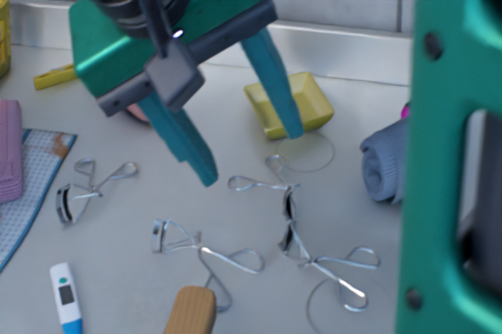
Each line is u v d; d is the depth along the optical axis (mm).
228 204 926
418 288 249
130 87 588
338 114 1041
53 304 825
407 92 1071
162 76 485
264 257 864
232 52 1119
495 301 237
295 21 1098
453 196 232
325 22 1089
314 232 889
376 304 811
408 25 1064
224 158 985
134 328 800
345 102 1059
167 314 812
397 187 899
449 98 218
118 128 1036
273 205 922
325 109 1020
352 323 795
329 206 918
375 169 908
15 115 1017
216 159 984
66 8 1150
